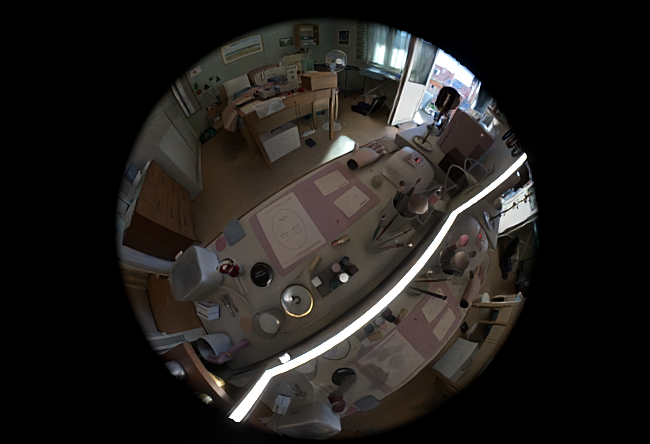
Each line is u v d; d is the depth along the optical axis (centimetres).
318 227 41.0
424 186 40.2
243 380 16.4
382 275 36.3
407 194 31.8
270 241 39.5
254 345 28.9
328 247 39.2
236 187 139.7
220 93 139.0
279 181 140.0
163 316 78.0
